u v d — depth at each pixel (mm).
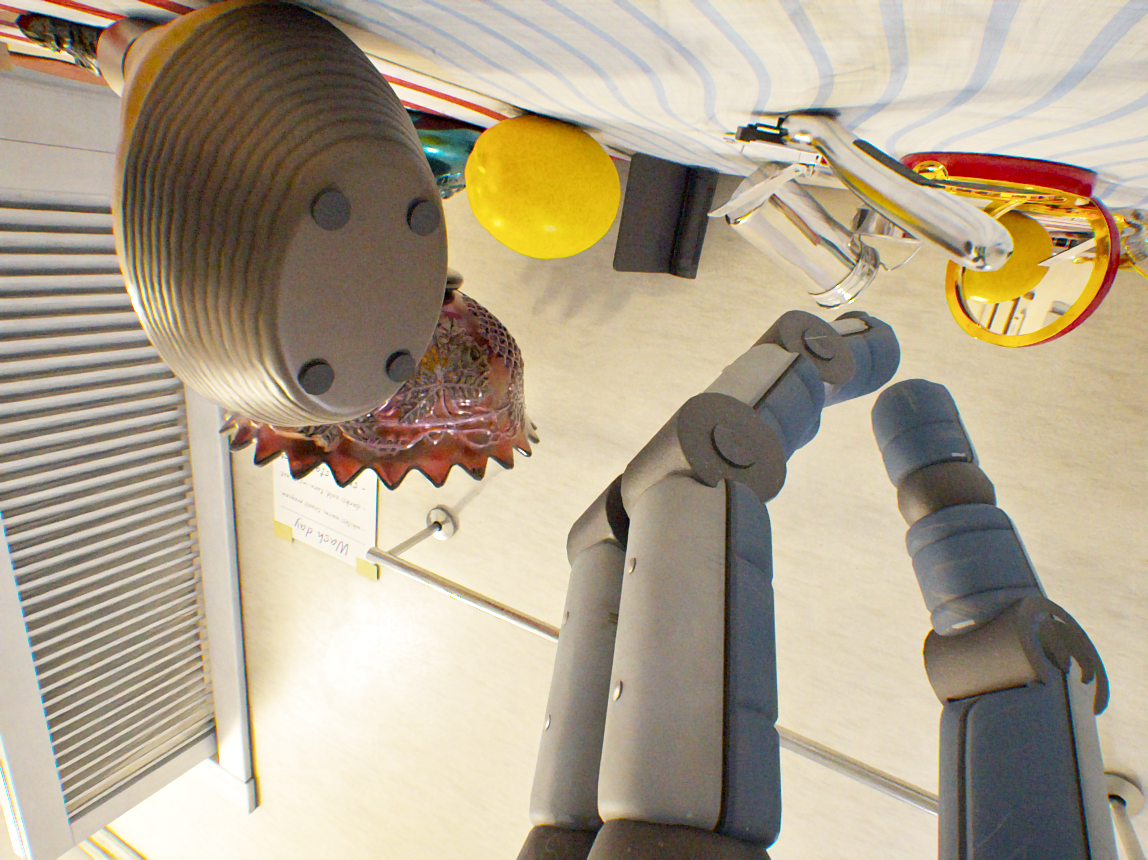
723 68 169
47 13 252
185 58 153
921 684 591
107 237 810
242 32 155
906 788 509
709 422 83
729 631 66
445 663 876
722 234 560
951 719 104
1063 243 279
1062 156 217
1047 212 285
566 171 316
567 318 649
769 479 82
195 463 975
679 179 483
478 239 670
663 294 598
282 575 988
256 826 1254
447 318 470
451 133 417
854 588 594
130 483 1004
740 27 132
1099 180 255
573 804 75
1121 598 502
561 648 91
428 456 451
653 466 84
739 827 56
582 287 632
